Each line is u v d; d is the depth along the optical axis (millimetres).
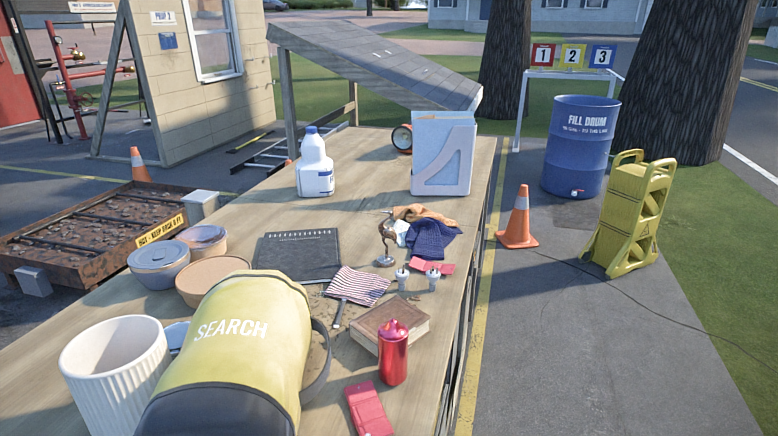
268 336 701
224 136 5633
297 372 713
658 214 2753
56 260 2525
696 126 4769
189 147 5035
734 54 4517
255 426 563
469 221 1505
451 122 1582
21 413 774
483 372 2072
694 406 1888
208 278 1082
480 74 7131
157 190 3531
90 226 2922
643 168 2698
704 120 4732
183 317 1025
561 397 1936
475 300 2594
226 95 5569
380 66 4253
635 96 5018
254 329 702
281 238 1355
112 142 5746
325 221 1502
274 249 1292
